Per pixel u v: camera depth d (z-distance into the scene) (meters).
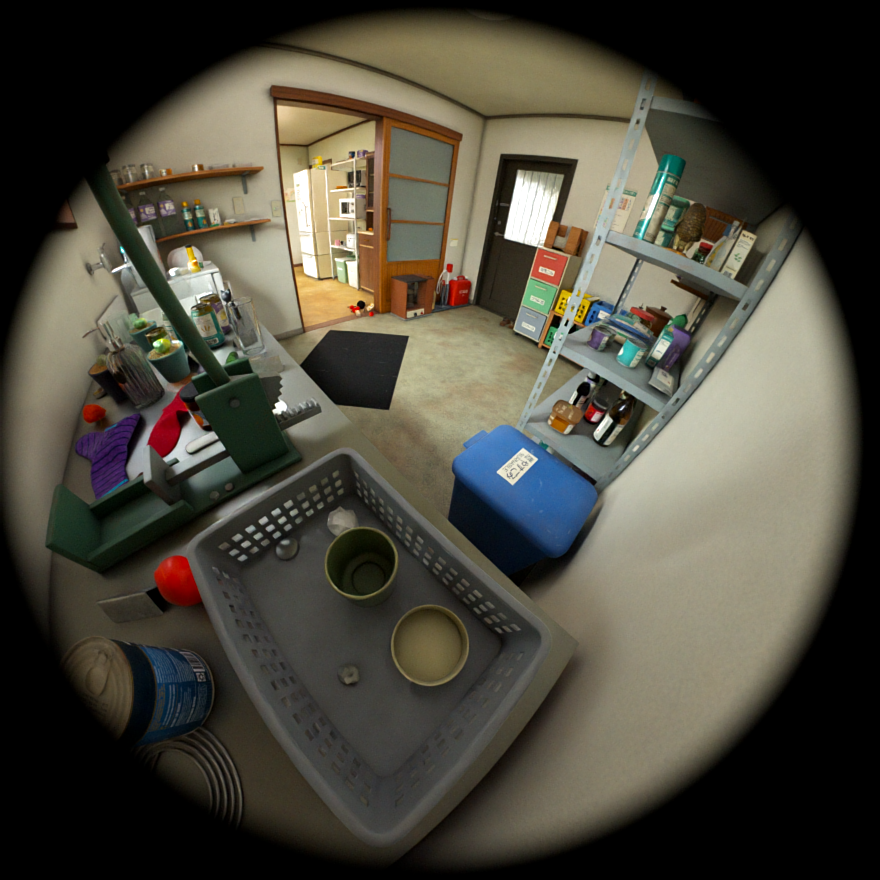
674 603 0.178
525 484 0.704
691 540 0.219
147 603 0.194
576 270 2.249
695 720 0.080
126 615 0.184
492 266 3.054
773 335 0.242
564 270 2.091
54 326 0.339
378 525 0.324
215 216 1.257
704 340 0.701
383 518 0.334
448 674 0.207
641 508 0.425
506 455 0.774
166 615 0.205
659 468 0.470
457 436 1.589
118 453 0.320
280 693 0.152
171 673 0.135
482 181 2.433
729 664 0.089
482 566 0.302
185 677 0.146
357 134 2.484
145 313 0.931
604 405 1.002
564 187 1.967
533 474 0.732
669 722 0.093
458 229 2.834
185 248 1.093
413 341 2.436
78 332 0.447
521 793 0.124
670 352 0.855
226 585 0.210
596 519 0.683
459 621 0.231
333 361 2.054
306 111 1.861
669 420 0.617
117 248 0.900
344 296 3.295
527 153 1.935
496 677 0.189
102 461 0.305
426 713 0.188
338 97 1.170
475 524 0.844
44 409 0.274
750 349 0.309
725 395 0.337
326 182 2.810
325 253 3.608
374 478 0.277
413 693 0.200
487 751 0.167
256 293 1.869
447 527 0.335
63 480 0.275
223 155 1.070
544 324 2.525
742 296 0.360
